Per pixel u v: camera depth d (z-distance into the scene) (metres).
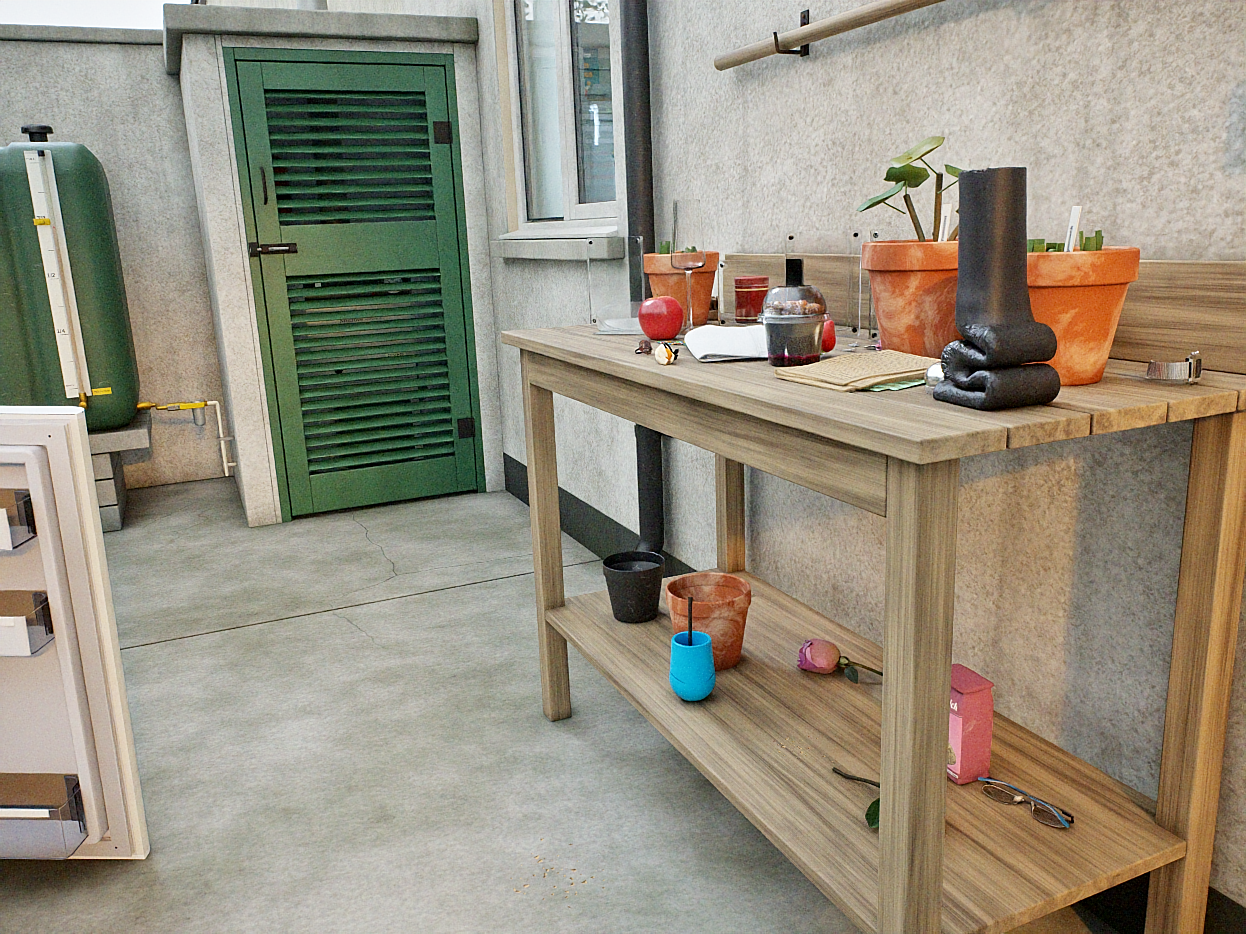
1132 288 1.270
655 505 2.644
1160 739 1.355
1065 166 1.372
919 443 0.894
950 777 1.400
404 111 3.645
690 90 2.286
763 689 1.698
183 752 2.090
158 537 3.636
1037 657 1.540
